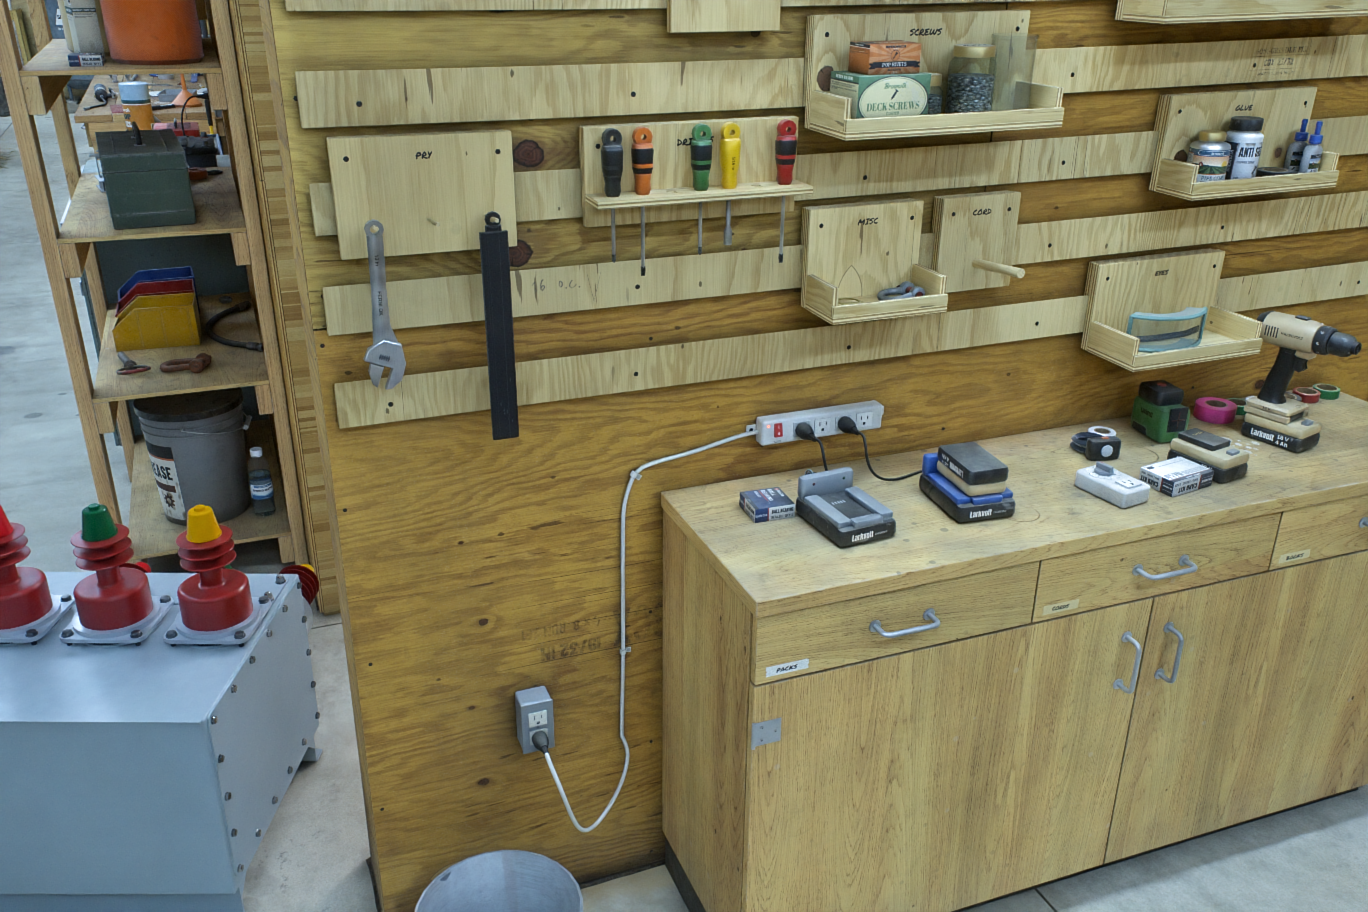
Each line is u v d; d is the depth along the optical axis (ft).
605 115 5.832
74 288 20.891
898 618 6.150
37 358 17.451
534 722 6.946
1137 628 6.876
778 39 6.083
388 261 5.779
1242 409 8.008
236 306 12.729
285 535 11.449
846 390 7.084
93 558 7.385
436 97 5.506
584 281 6.123
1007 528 6.453
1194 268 7.560
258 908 7.642
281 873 7.922
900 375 7.190
